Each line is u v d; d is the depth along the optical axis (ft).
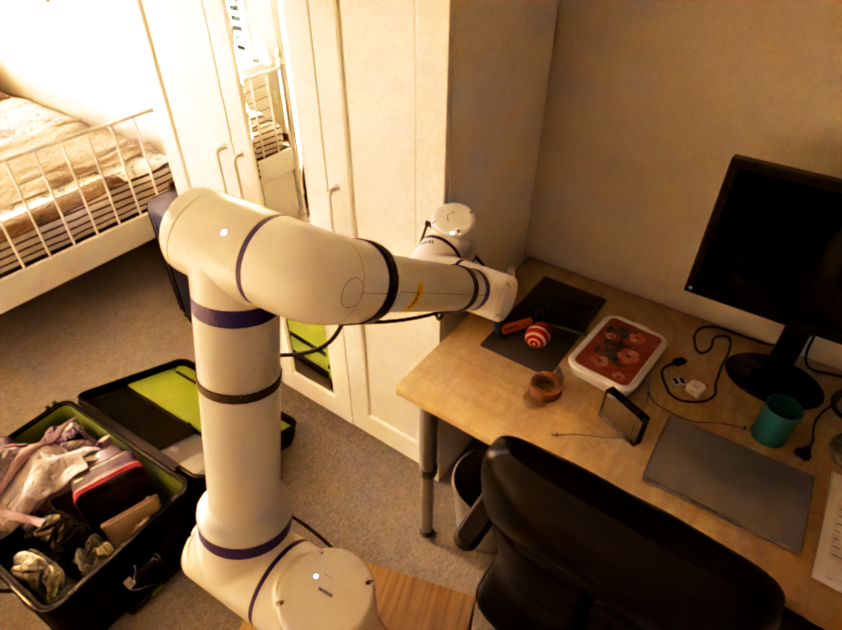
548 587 3.264
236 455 2.803
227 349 2.509
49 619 5.108
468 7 3.841
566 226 6.044
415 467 7.175
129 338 8.991
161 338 8.995
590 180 5.617
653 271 5.725
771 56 4.263
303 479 7.031
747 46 4.317
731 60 4.422
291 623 2.894
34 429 6.642
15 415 7.781
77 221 8.375
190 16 5.180
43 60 10.846
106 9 8.831
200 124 5.994
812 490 4.087
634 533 2.493
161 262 10.605
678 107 4.814
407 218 4.930
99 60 9.699
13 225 7.782
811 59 4.135
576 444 4.455
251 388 2.644
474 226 4.183
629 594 2.553
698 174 4.998
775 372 4.996
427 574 6.130
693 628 2.458
